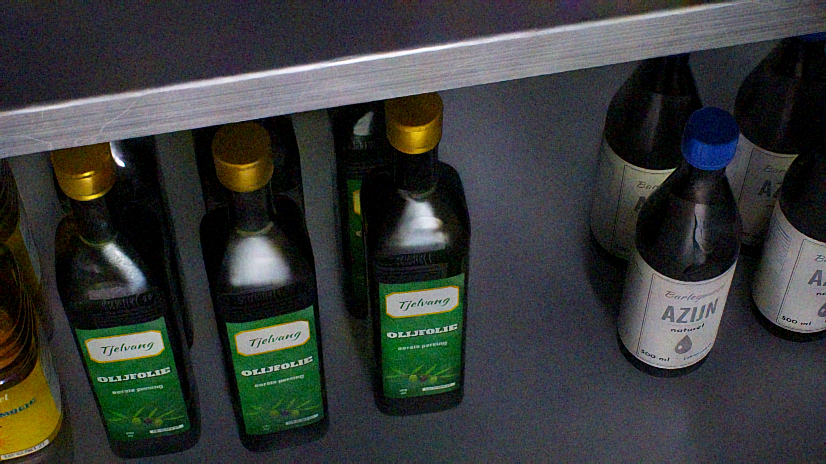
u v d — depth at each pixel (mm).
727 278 1009
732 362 1103
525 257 1155
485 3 668
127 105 647
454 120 1228
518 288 1140
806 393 1089
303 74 653
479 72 673
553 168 1201
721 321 1123
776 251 1049
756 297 1103
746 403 1085
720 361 1104
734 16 675
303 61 650
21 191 1192
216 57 652
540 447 1067
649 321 1042
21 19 664
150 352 955
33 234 1170
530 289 1139
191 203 1185
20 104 638
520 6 667
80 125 651
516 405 1085
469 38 657
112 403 997
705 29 679
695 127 922
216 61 650
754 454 1063
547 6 667
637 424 1076
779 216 1030
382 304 963
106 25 662
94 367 961
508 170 1200
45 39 658
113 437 1034
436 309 972
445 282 949
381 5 668
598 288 1139
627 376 1098
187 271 1150
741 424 1076
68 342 1116
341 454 1065
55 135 653
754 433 1072
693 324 1035
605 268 1149
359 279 1077
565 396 1089
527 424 1077
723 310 1128
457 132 1222
